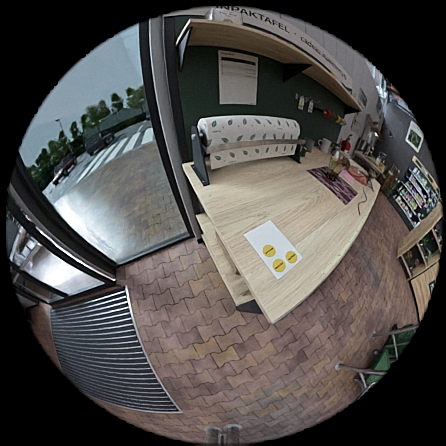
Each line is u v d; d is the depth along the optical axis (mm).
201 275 1162
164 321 887
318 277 274
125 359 556
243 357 705
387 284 762
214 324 897
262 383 514
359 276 980
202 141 438
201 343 790
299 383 433
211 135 376
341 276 1035
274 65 292
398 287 625
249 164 588
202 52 195
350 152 1424
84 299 835
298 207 420
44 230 296
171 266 1209
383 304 625
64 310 611
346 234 345
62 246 474
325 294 957
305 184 504
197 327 877
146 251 1245
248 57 248
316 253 315
